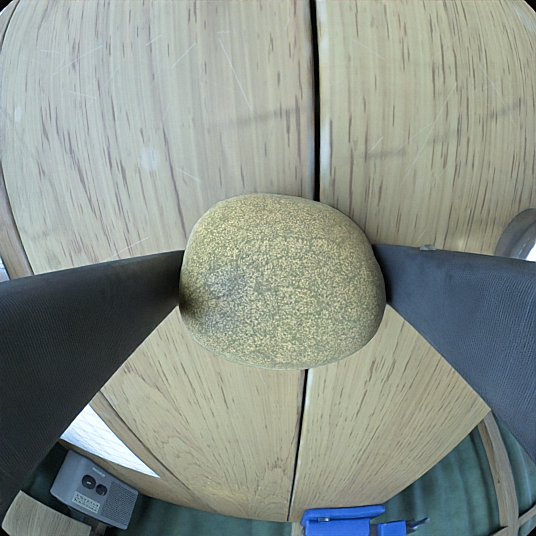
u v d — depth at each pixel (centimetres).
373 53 5.5
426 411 13.3
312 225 5.0
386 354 10.9
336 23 5.2
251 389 13.1
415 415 13.6
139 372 13.7
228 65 6.1
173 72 6.3
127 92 6.6
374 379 11.9
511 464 42.5
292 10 5.1
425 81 5.6
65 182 8.3
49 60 5.6
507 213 7.1
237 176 7.8
